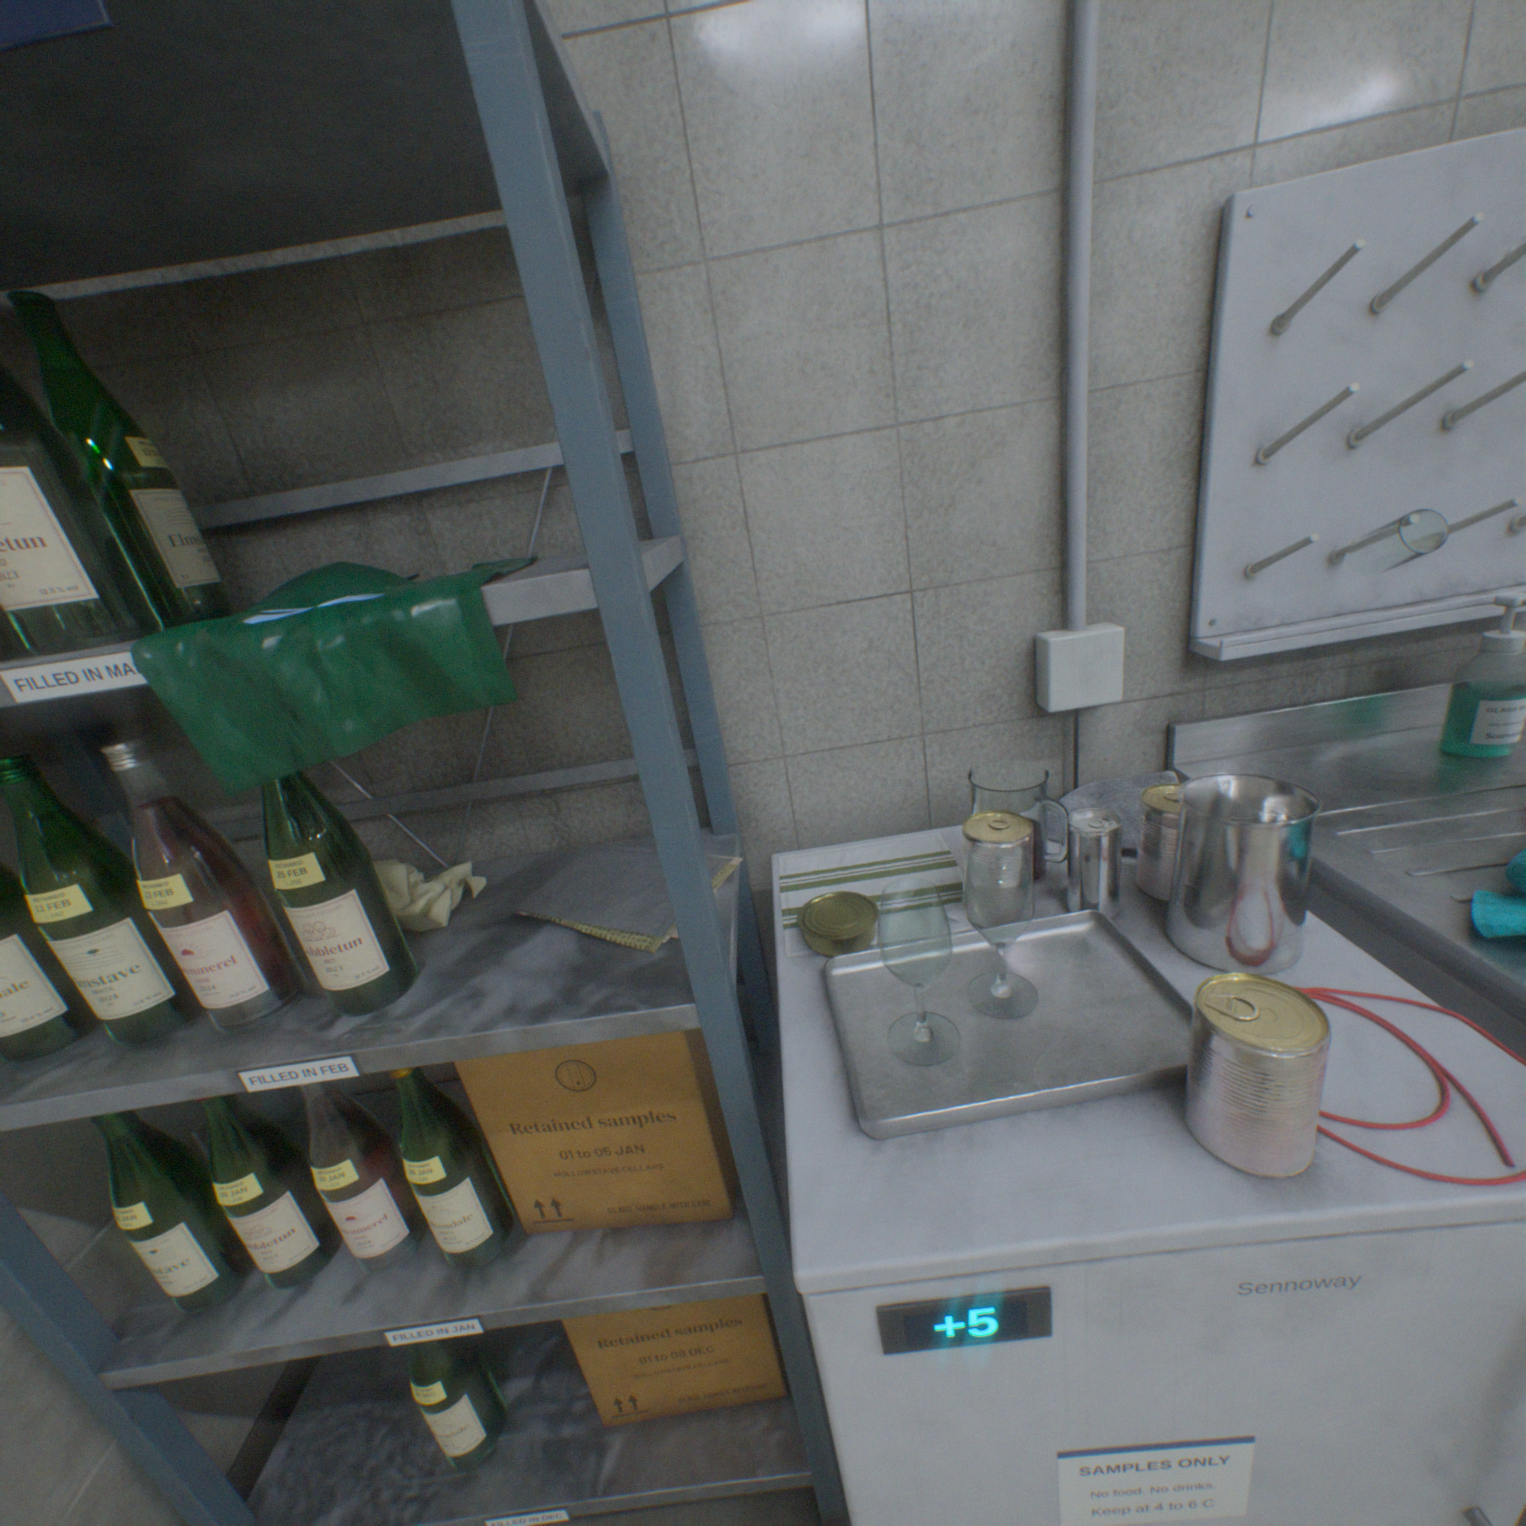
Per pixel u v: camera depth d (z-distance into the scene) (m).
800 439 0.836
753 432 0.832
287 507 0.822
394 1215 0.855
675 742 0.555
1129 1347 0.491
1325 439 0.827
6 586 0.548
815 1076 0.604
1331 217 0.750
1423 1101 0.498
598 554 0.497
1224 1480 0.549
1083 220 0.737
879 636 0.925
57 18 0.389
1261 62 0.720
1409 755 0.900
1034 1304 0.468
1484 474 0.846
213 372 0.799
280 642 0.502
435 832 1.017
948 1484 0.549
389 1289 0.849
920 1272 0.453
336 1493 1.006
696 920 0.611
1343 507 0.856
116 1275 0.933
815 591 0.902
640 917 0.776
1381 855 0.717
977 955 0.713
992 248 0.769
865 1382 0.501
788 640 0.924
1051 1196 0.473
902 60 0.711
